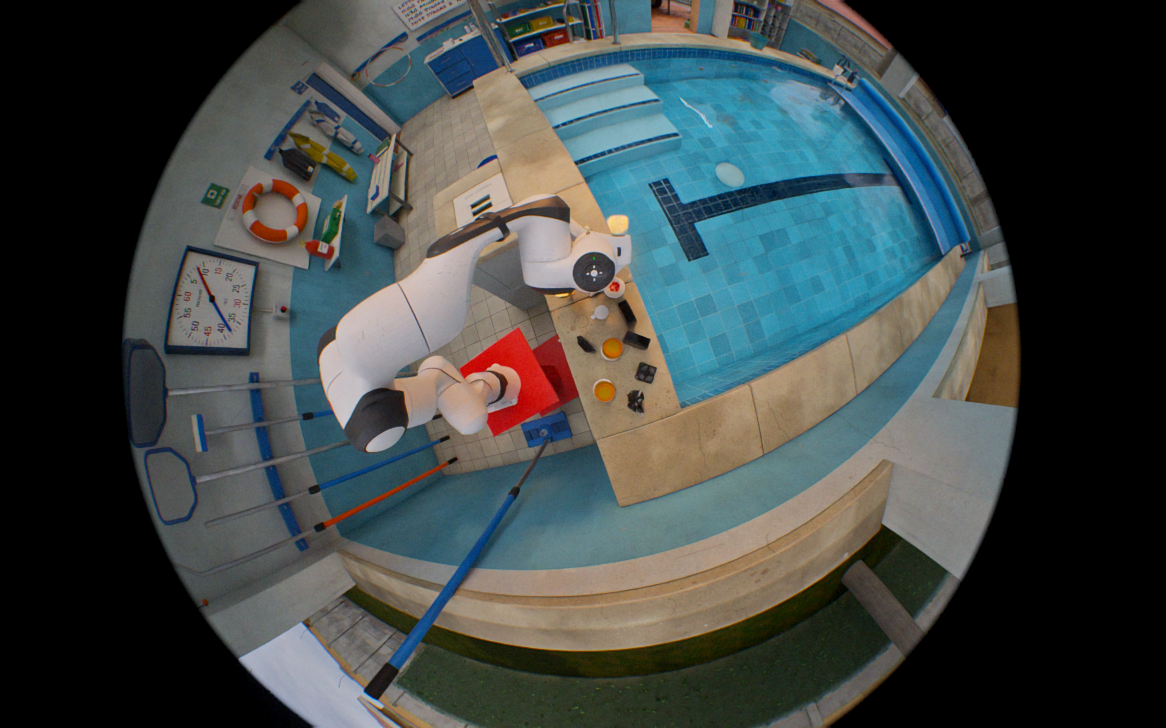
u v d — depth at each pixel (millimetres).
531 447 1662
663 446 688
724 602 279
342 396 223
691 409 676
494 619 382
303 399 865
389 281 1885
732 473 627
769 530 336
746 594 269
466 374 964
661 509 621
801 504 340
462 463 1782
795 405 595
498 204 812
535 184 782
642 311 707
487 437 1733
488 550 638
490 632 387
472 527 824
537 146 787
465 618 402
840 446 401
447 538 750
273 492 458
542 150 781
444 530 824
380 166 1631
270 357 682
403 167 1918
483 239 284
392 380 273
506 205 804
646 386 702
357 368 211
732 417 645
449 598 391
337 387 225
